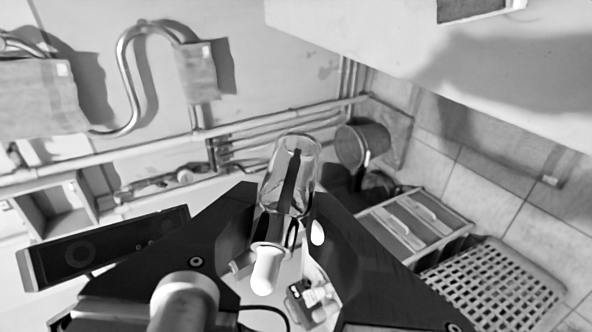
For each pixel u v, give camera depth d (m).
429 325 0.089
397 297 0.097
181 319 0.065
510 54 0.285
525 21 0.267
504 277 1.183
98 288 0.080
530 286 1.142
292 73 1.477
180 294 0.071
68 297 1.423
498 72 0.299
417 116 1.470
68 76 0.953
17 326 1.310
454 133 1.320
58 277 0.199
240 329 0.360
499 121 1.142
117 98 1.149
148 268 0.089
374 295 0.096
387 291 0.099
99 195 1.305
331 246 0.133
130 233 0.242
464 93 0.335
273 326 1.326
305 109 1.527
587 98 0.246
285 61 1.424
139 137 1.265
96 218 1.210
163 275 0.088
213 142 1.453
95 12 0.988
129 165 1.305
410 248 1.236
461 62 0.328
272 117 1.449
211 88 1.207
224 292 0.086
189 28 1.150
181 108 1.291
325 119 1.665
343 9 0.467
